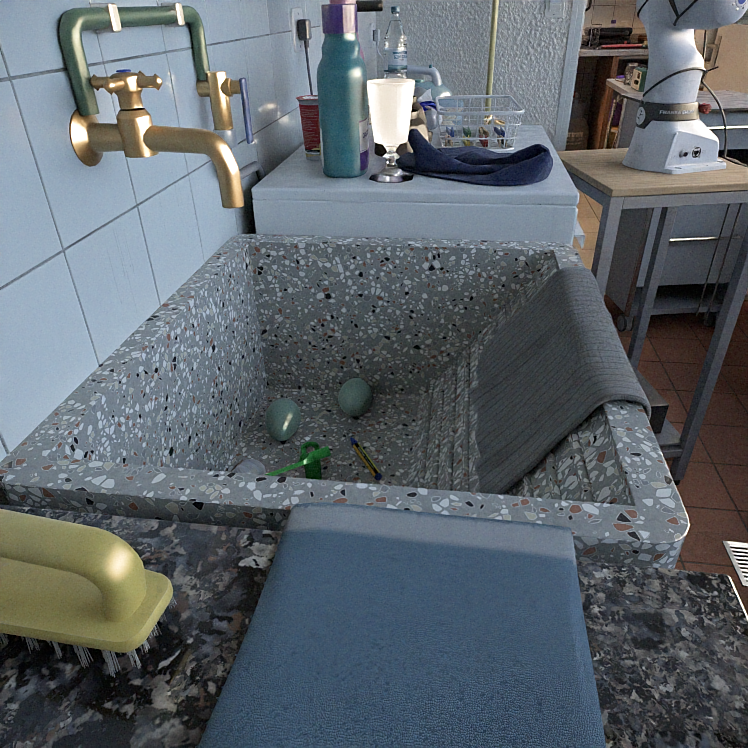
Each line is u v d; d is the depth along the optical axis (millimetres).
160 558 409
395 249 945
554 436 593
